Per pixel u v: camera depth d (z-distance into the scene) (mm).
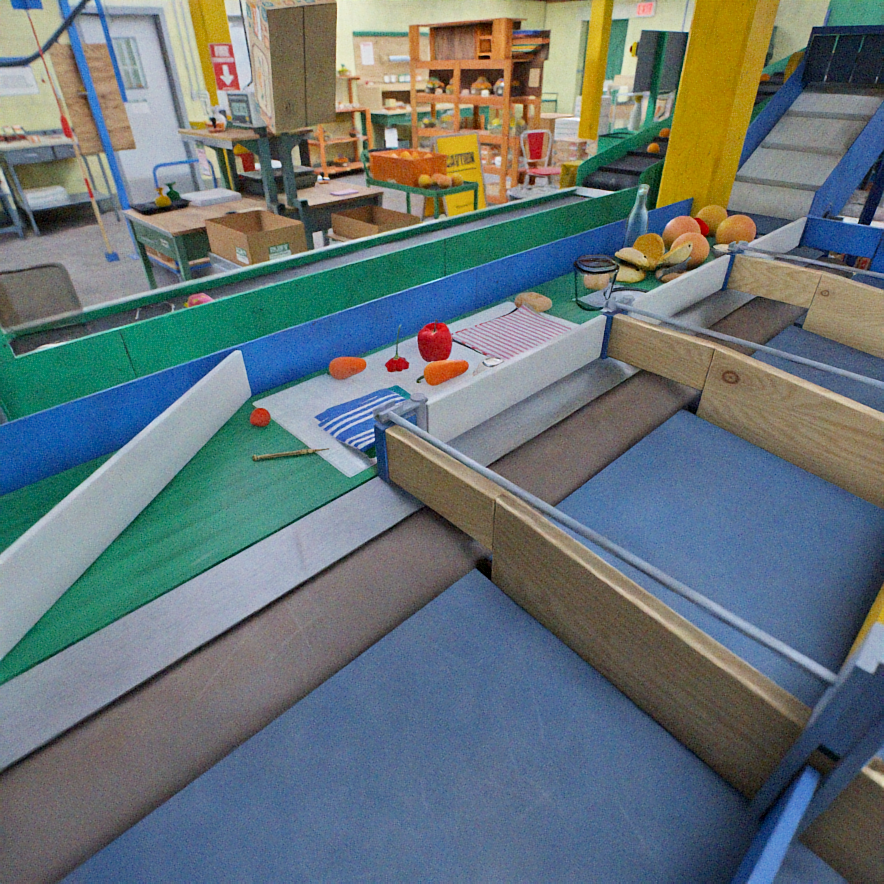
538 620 658
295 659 591
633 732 559
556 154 6570
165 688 553
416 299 1187
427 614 655
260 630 608
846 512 827
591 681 600
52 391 1477
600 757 539
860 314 1219
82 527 646
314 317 1958
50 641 581
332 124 8480
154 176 3936
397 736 545
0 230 5762
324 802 497
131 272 4854
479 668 605
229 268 2548
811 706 588
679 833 490
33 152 5644
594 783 520
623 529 778
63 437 811
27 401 1445
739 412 946
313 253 2335
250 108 2602
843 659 634
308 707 563
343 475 808
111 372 1563
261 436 895
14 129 5839
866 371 1171
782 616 677
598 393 1016
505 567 663
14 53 5725
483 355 1117
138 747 508
